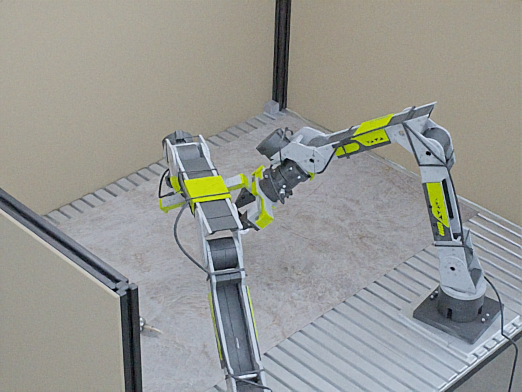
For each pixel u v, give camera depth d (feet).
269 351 7.397
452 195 7.354
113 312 4.562
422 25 8.604
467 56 8.403
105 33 8.310
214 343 7.443
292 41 9.725
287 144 7.579
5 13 7.588
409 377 7.226
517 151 8.403
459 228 7.462
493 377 11.281
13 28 7.687
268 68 9.850
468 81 8.487
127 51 8.546
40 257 4.850
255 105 9.932
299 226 8.583
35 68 7.970
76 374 5.035
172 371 7.208
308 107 9.899
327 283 8.008
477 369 7.570
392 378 7.214
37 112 8.152
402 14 8.707
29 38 7.821
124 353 4.685
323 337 7.527
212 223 6.380
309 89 9.801
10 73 7.828
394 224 8.639
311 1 9.371
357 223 8.637
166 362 7.277
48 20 7.876
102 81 8.488
